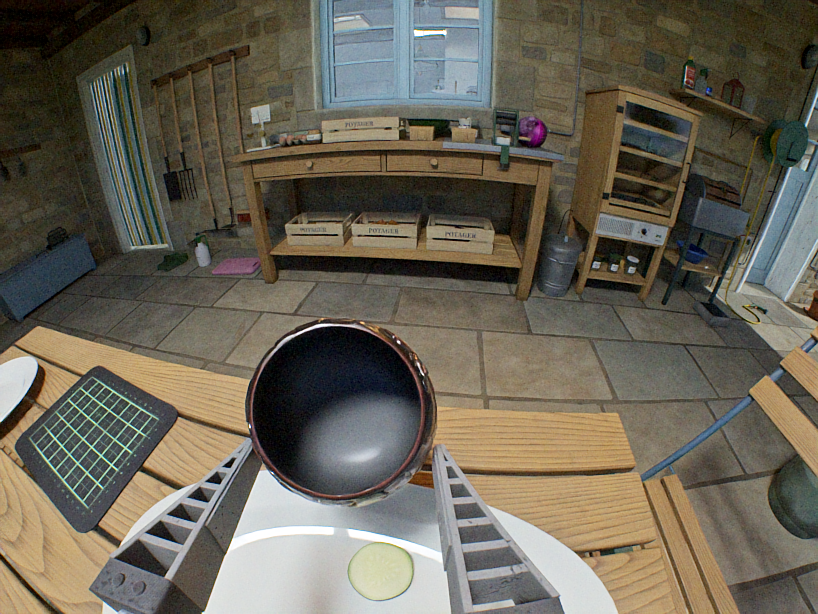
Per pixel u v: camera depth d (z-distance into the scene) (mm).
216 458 248
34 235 1872
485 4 1380
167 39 1507
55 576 117
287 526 198
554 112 1661
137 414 274
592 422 281
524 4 1268
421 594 161
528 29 1365
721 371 1224
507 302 1812
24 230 1748
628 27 1188
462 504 99
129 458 227
